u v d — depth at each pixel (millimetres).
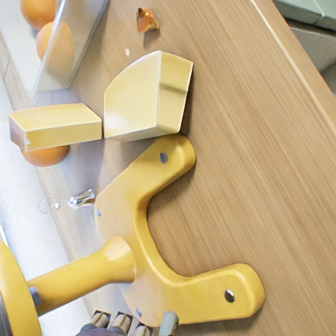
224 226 302
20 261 582
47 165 503
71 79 475
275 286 271
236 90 263
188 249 348
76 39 441
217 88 277
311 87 220
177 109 280
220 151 288
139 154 382
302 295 253
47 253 613
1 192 618
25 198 637
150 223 393
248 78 253
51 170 604
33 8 454
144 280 387
